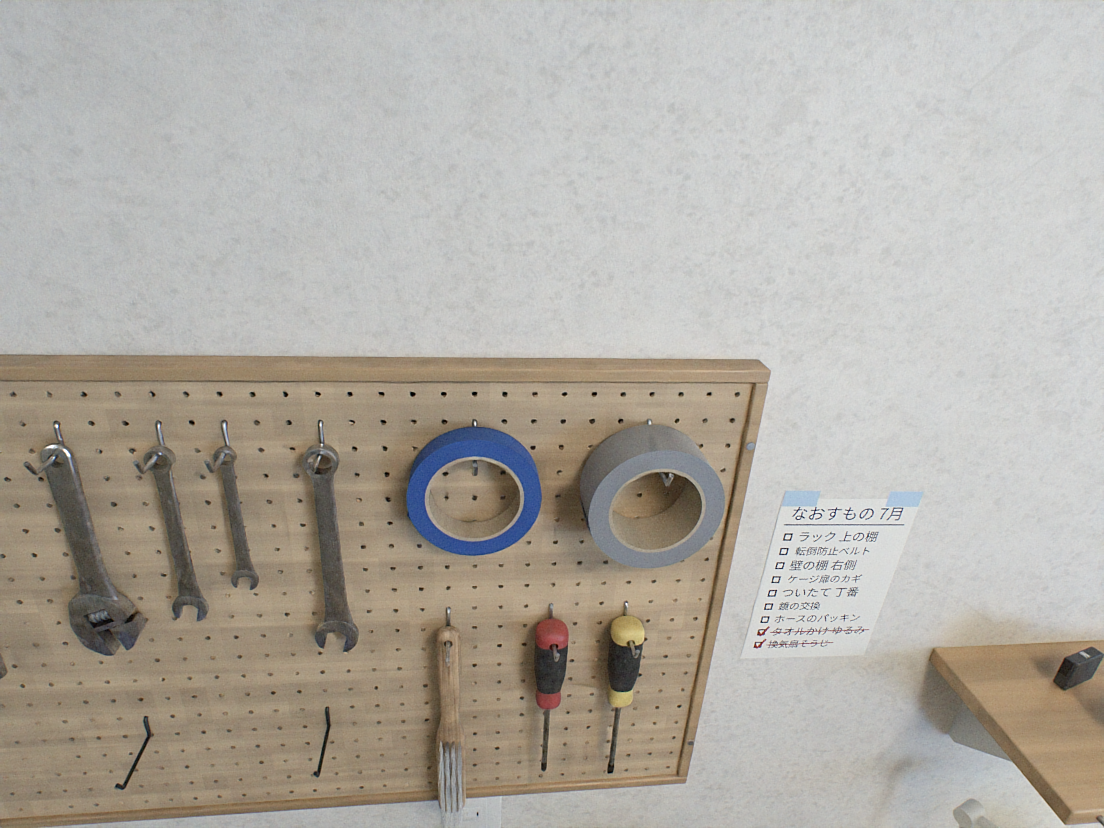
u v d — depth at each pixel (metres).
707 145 0.506
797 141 0.511
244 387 0.527
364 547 0.607
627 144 0.499
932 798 0.904
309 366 0.523
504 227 0.516
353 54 0.456
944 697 0.815
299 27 0.446
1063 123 0.526
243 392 0.529
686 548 0.573
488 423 0.563
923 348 0.601
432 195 0.501
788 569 0.698
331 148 0.480
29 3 0.425
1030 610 0.764
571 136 0.493
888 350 0.598
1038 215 0.557
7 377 0.499
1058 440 0.662
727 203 0.526
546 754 0.718
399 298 0.532
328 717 0.687
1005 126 0.523
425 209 0.504
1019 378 0.625
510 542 0.579
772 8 0.470
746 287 0.558
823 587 0.714
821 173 0.524
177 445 0.543
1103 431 0.663
